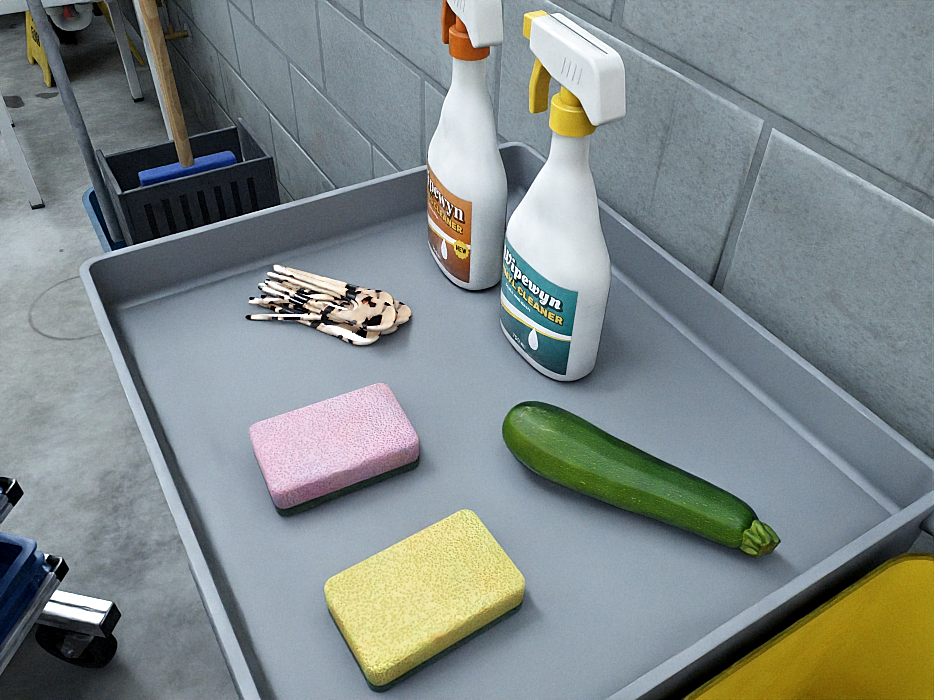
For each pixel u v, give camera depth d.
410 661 0.460
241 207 1.437
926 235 0.565
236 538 0.540
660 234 0.818
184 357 0.668
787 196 0.660
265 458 0.554
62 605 1.219
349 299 0.695
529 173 0.850
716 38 0.670
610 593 0.518
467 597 0.480
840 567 0.481
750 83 0.655
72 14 3.406
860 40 0.559
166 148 1.470
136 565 1.477
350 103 1.453
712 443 0.615
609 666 0.482
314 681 0.470
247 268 0.758
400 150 1.328
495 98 1.012
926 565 0.497
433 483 0.579
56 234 2.234
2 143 2.594
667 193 0.787
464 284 0.736
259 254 0.759
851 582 0.527
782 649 0.469
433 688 0.469
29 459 1.651
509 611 0.499
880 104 0.563
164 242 0.699
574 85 0.513
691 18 0.686
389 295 0.697
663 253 0.706
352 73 1.396
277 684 0.468
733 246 0.737
